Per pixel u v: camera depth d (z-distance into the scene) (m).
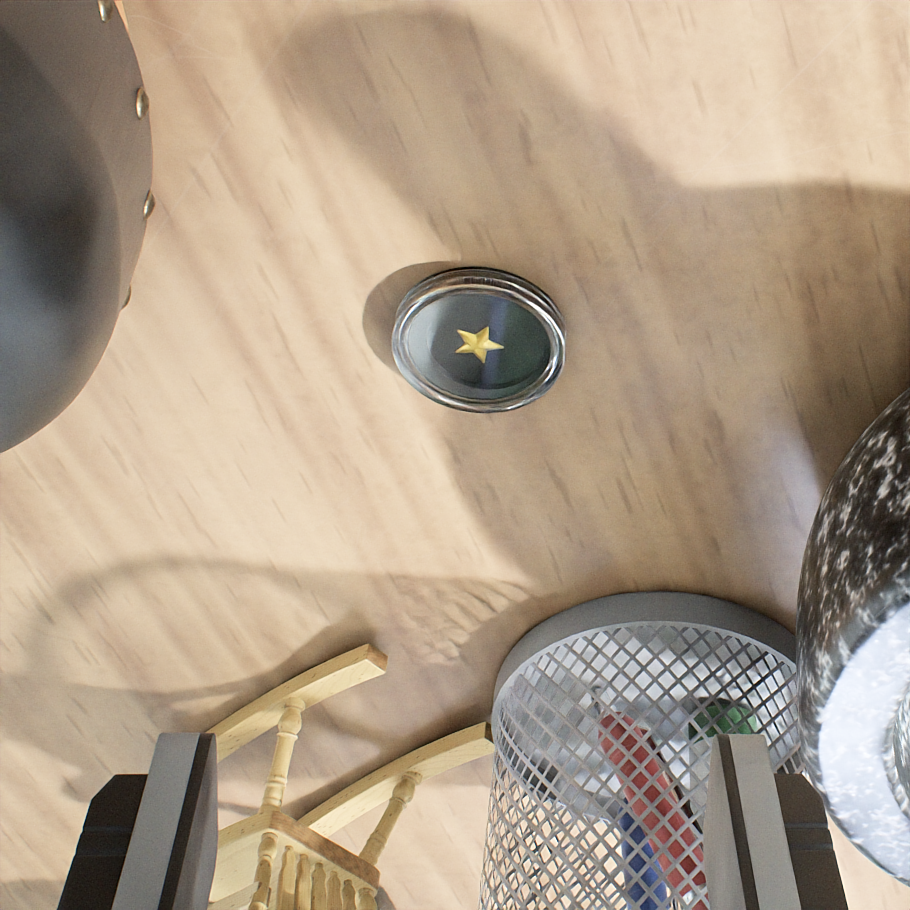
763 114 0.356
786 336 0.393
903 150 0.362
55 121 0.297
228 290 0.384
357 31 0.344
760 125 0.358
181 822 0.234
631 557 0.438
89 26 0.311
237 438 0.412
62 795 0.498
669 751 0.483
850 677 0.355
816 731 0.367
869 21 0.343
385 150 0.361
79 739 0.482
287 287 0.384
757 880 0.233
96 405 0.405
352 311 0.388
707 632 0.440
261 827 0.444
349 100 0.354
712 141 0.360
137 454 0.415
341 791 0.497
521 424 0.410
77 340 0.338
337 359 0.397
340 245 0.377
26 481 0.421
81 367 0.348
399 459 0.417
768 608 0.451
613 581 0.444
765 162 0.363
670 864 0.432
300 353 0.396
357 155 0.362
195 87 0.352
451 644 0.459
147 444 0.413
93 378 0.400
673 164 0.364
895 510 0.351
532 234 0.375
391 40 0.345
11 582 0.443
